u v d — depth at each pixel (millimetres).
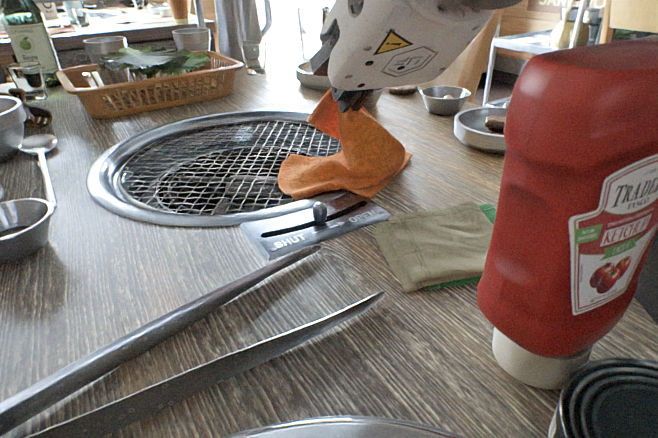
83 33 1437
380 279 315
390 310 287
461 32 296
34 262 344
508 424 216
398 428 195
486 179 447
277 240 358
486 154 502
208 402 232
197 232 375
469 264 311
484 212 378
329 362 252
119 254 350
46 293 312
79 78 738
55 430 202
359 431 196
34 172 492
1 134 496
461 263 313
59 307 299
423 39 289
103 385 243
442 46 307
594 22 2196
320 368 249
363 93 395
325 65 338
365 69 313
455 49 320
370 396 232
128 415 220
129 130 605
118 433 218
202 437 215
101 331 278
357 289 306
